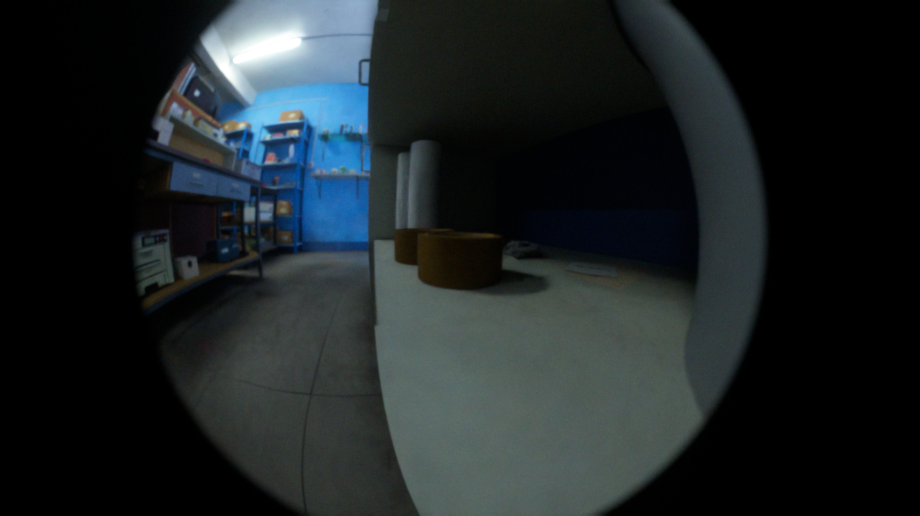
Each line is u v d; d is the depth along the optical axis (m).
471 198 0.709
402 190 0.507
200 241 0.651
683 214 0.170
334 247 2.621
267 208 1.691
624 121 0.259
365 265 1.897
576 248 0.420
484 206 0.732
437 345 0.091
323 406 0.298
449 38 0.171
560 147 0.445
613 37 0.092
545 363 0.071
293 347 0.495
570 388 0.051
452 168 0.673
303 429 0.198
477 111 0.376
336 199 2.584
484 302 0.148
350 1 0.804
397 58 0.206
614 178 0.313
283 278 1.190
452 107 0.364
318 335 0.621
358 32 1.348
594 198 0.367
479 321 0.117
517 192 0.628
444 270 0.178
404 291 0.167
